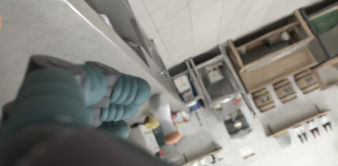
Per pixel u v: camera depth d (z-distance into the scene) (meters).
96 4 1.157
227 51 3.984
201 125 3.622
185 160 3.746
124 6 1.264
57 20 0.242
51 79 0.051
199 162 3.693
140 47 0.865
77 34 0.280
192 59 3.572
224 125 3.559
